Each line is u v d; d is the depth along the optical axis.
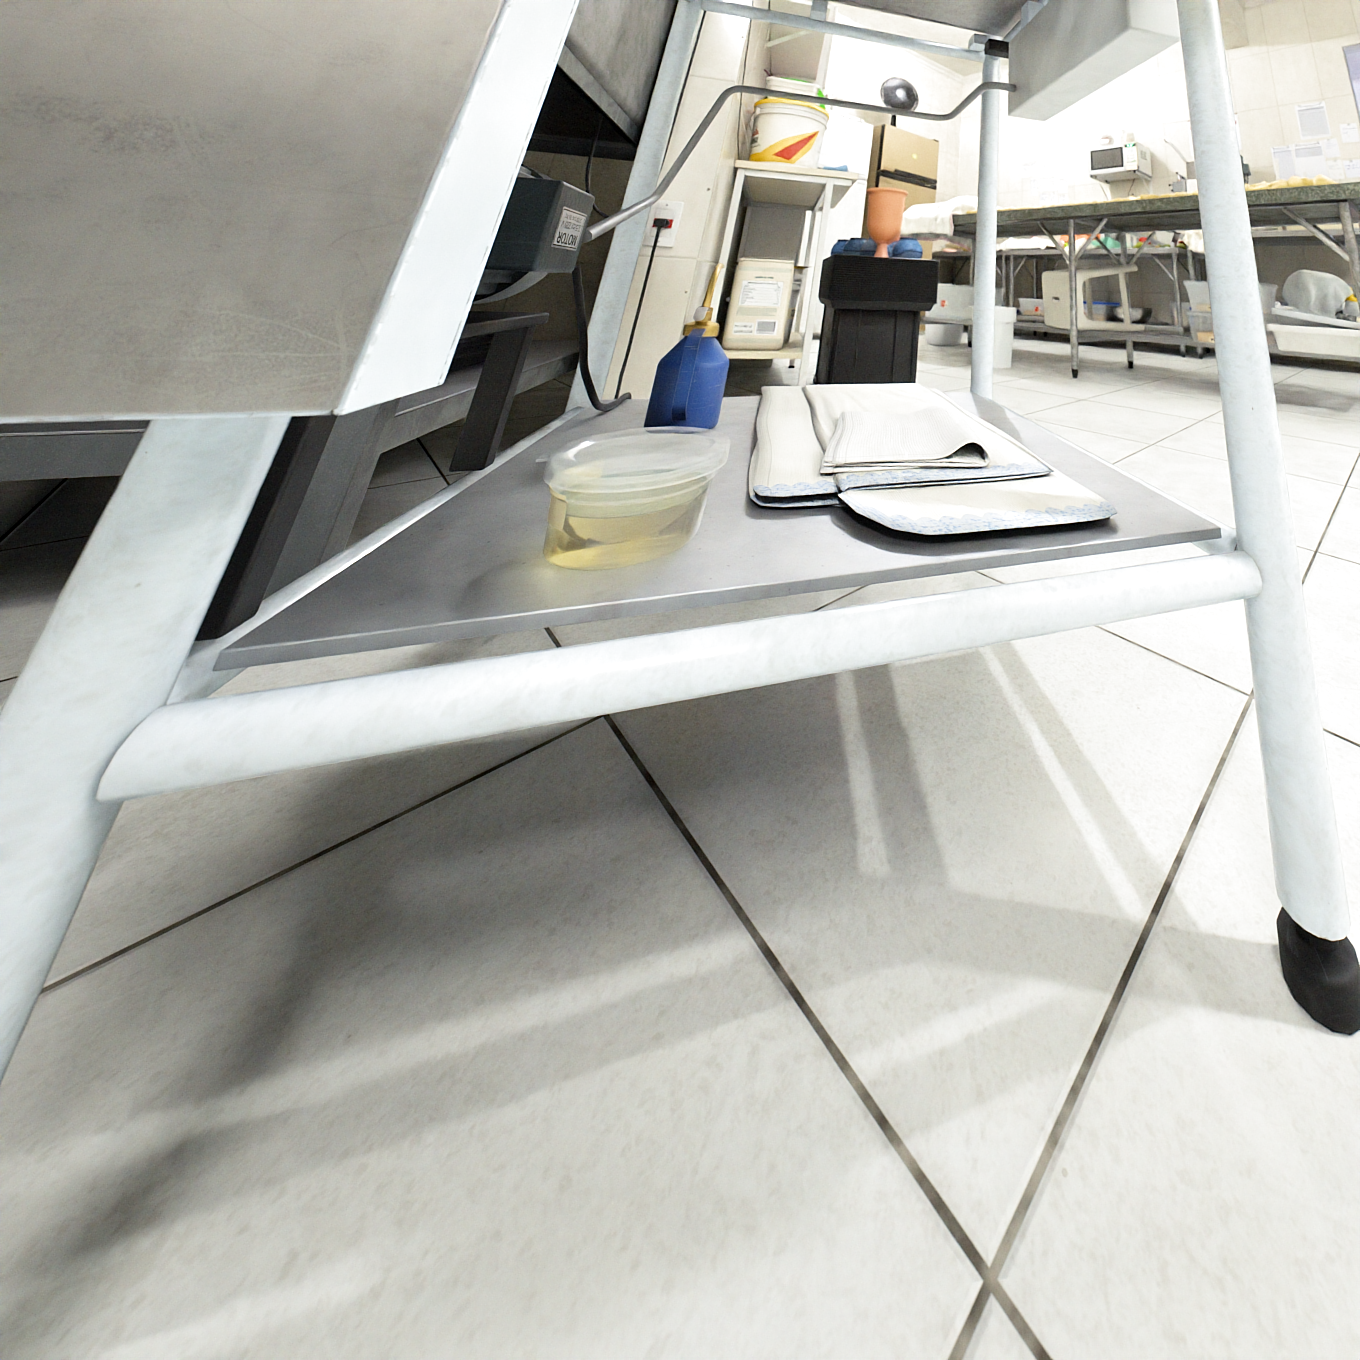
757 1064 0.270
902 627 0.288
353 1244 0.216
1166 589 0.341
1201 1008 0.299
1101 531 0.383
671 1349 0.198
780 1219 0.226
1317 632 0.649
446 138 0.225
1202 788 0.434
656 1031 0.281
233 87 0.206
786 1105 0.257
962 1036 0.284
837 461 0.448
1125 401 2.050
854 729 0.478
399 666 0.530
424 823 0.381
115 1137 0.240
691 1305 0.206
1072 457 0.555
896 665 0.561
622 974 0.303
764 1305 0.207
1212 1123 0.258
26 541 0.728
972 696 0.523
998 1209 0.231
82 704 0.193
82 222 0.182
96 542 0.205
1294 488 1.157
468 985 0.296
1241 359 0.413
